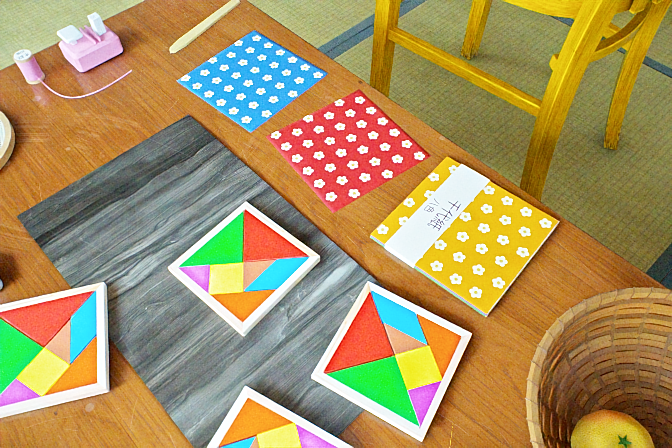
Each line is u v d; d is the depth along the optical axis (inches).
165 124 29.45
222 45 33.06
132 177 27.30
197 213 26.02
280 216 25.86
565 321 19.65
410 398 20.69
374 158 27.92
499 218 25.36
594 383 21.25
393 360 21.45
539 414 18.01
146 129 29.26
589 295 23.48
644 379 21.39
